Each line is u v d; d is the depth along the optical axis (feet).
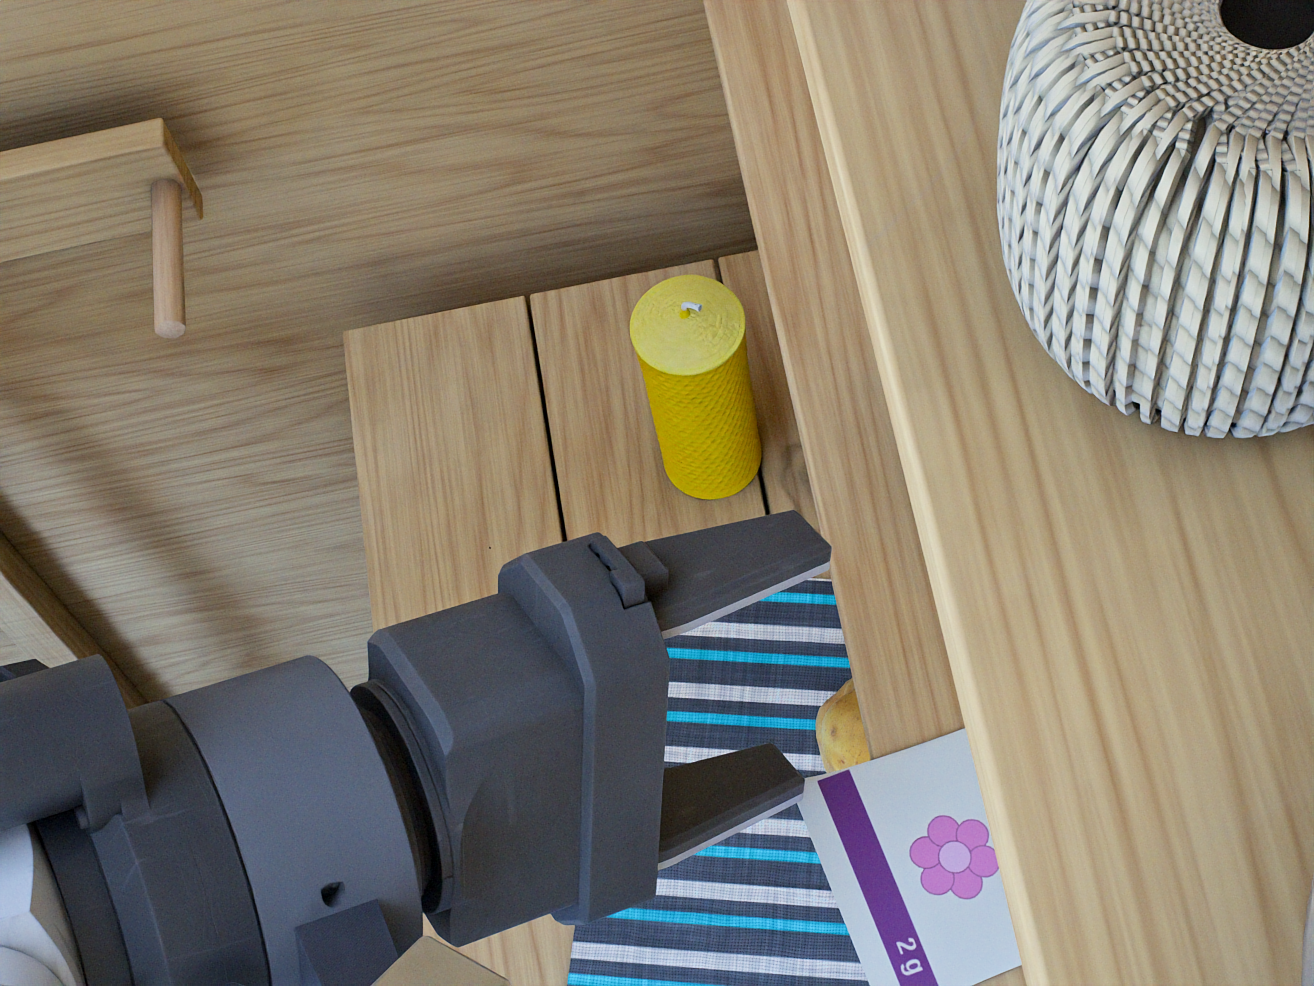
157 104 3.635
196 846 1.649
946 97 1.268
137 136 3.475
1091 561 1.118
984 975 2.064
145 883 1.627
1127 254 1.000
